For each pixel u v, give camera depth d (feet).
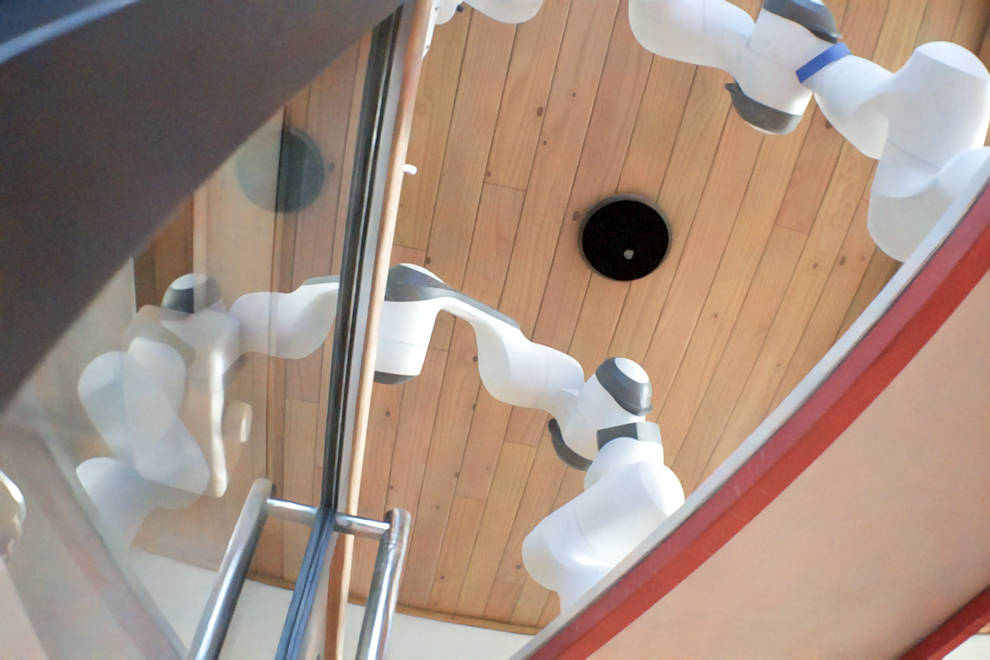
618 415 4.118
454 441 9.549
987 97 2.035
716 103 7.020
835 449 1.591
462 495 10.063
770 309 8.234
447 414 9.318
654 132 7.243
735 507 1.586
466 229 7.961
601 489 3.253
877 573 1.830
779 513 1.707
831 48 2.865
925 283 1.302
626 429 3.931
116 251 0.400
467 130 7.368
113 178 0.374
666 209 7.683
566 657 1.931
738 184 7.464
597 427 4.185
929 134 2.141
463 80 7.088
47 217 0.311
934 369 1.458
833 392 1.440
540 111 7.214
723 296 8.188
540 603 11.274
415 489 10.060
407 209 7.874
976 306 1.365
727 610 1.922
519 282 8.265
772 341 8.461
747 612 1.926
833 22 2.916
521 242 8.004
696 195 7.571
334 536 2.026
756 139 7.181
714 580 1.850
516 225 7.901
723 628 1.969
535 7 3.073
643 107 7.112
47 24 0.274
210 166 0.530
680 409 9.068
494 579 11.004
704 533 1.635
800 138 7.124
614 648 2.035
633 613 1.807
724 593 1.880
